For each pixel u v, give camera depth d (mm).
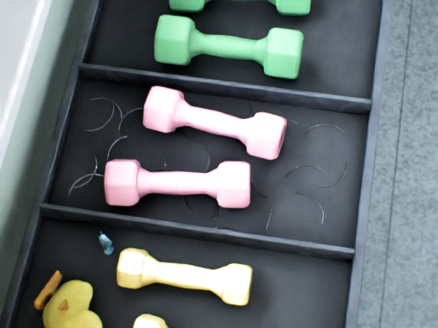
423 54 1999
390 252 1802
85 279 998
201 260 1001
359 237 987
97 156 1064
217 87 1072
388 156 1894
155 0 1158
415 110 1939
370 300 1761
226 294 951
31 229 1010
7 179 1013
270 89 1058
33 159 1094
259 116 1020
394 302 1757
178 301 982
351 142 1056
